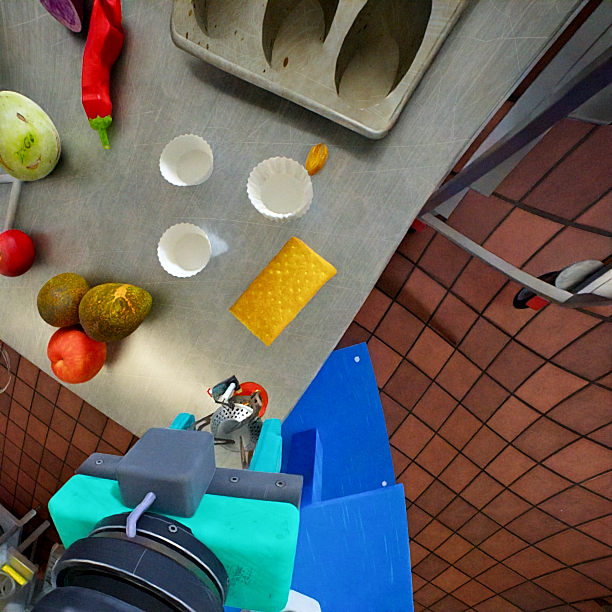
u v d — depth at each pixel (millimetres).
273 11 275
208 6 299
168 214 400
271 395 448
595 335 930
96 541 112
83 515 143
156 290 443
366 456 1333
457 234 814
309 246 366
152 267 433
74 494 153
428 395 1177
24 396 1819
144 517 125
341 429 1329
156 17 317
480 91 267
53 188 428
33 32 361
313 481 1011
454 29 262
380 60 275
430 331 1094
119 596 100
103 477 167
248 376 448
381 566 535
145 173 386
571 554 1196
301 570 589
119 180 399
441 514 1319
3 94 331
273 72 279
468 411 1140
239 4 292
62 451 1869
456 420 1167
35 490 2092
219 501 143
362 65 279
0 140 341
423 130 283
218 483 155
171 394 492
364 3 250
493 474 1180
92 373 463
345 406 1291
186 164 368
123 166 390
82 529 146
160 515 131
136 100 351
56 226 450
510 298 957
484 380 1078
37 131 347
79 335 436
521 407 1061
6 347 1739
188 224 373
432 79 272
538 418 1056
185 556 118
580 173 830
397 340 1151
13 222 459
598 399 985
